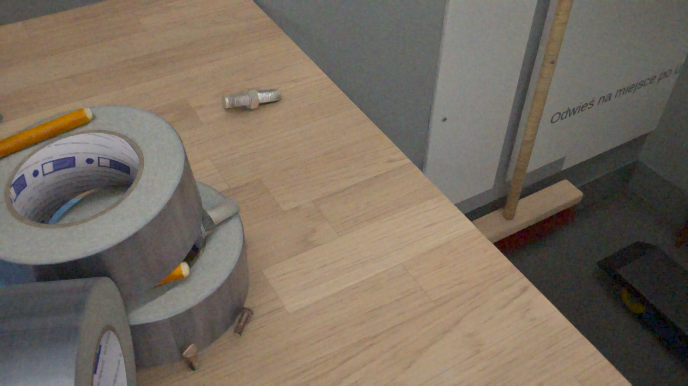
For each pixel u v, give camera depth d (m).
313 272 0.502
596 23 1.316
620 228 1.755
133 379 0.407
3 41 0.717
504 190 1.527
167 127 0.435
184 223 0.413
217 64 0.693
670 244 1.719
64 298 0.322
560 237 1.729
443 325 0.470
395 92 1.161
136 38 0.726
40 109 0.635
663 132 1.708
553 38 1.187
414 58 1.134
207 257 0.448
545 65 1.226
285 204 0.552
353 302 0.483
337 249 0.518
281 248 0.518
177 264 0.418
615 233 1.742
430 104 1.229
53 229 0.382
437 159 1.322
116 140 0.437
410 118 1.224
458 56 1.168
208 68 0.688
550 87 1.369
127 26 0.743
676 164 1.707
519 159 1.384
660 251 1.551
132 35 0.730
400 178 0.576
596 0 1.271
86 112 0.438
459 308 0.481
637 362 1.471
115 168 0.460
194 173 0.576
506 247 1.539
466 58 1.182
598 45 1.365
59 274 0.373
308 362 0.447
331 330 0.466
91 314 0.326
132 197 0.395
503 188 1.520
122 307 0.393
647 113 1.652
